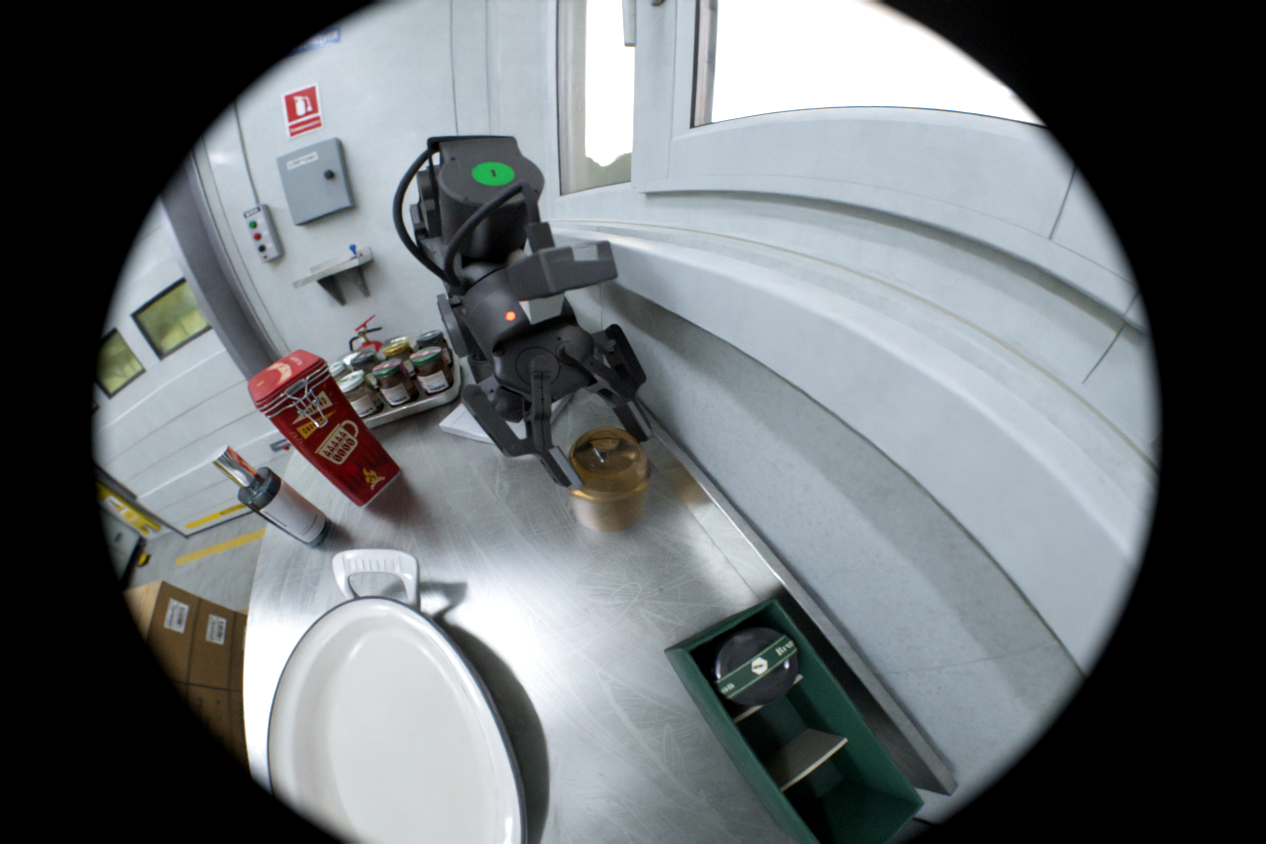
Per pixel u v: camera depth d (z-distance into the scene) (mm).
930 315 75
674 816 80
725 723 95
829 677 102
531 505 279
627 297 287
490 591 210
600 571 231
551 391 198
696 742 124
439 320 1149
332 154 425
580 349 204
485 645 175
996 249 73
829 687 101
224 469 119
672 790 96
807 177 149
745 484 220
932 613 89
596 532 260
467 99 534
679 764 112
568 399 406
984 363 60
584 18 275
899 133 76
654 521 270
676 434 298
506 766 92
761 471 199
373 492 267
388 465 281
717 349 198
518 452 181
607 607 207
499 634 184
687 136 218
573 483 201
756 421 188
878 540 121
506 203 114
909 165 86
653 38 143
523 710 140
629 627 195
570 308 194
